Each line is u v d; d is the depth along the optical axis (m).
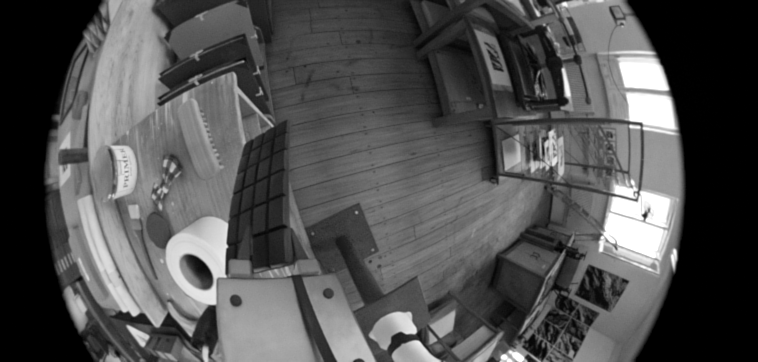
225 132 0.299
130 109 0.243
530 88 0.860
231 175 0.317
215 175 0.278
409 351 0.425
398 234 1.529
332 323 0.075
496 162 1.677
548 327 2.075
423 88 1.408
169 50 0.402
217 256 0.234
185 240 0.210
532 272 1.542
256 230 0.123
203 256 0.224
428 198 1.572
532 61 0.727
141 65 0.238
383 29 1.212
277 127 0.190
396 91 1.335
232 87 0.287
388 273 1.565
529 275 1.590
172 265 0.201
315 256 1.329
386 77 1.291
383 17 1.189
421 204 1.557
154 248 0.253
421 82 1.390
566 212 2.437
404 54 1.305
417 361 0.381
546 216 2.860
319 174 1.254
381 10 1.170
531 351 1.830
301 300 0.077
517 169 1.835
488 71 0.797
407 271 1.633
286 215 0.126
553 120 0.927
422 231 1.607
